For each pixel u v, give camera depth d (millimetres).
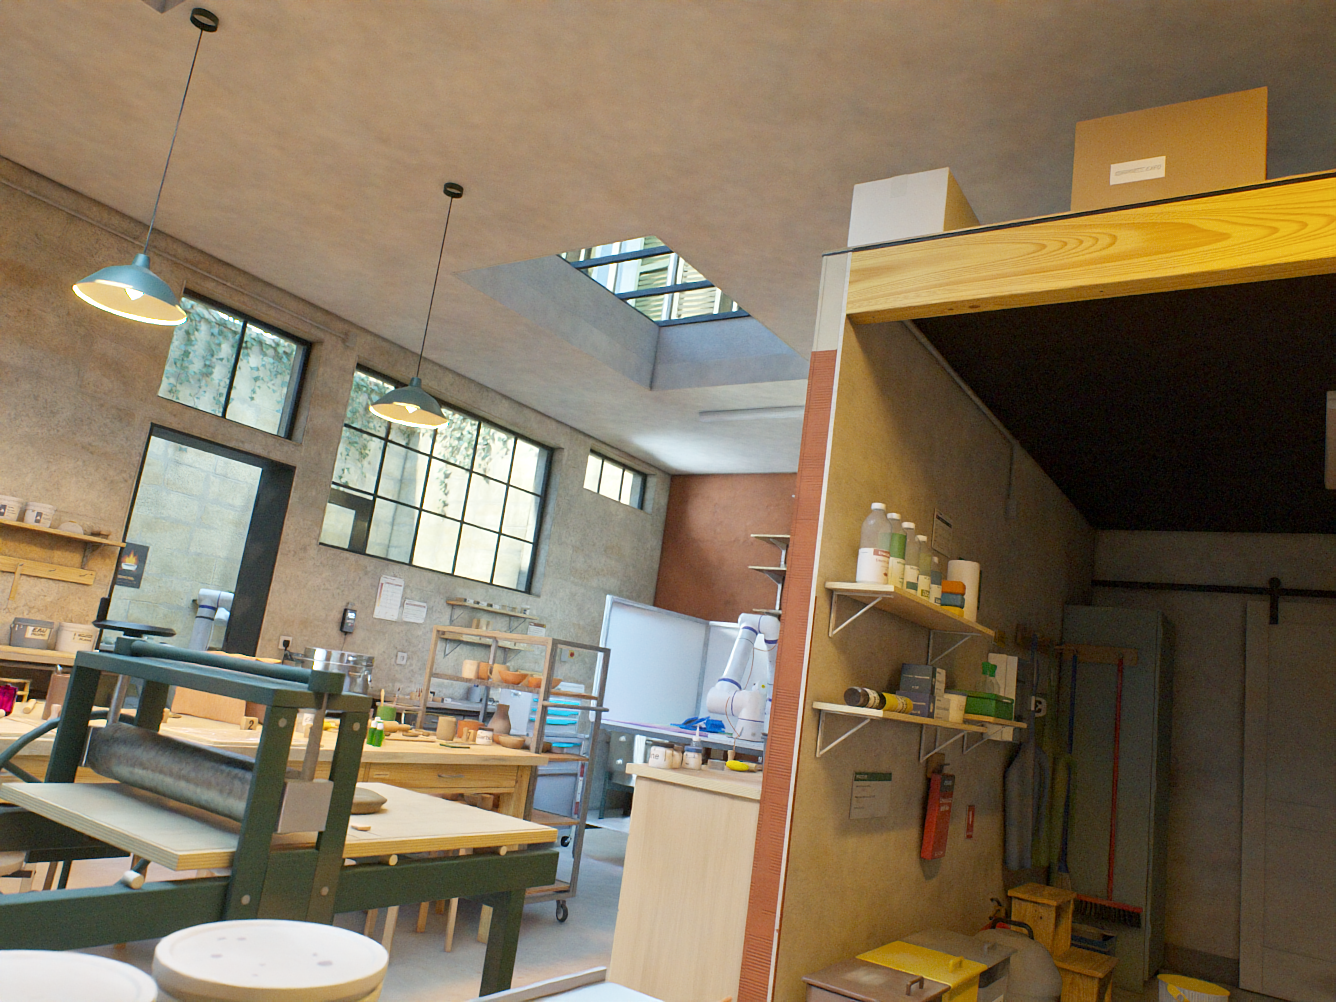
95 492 5063
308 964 975
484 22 3226
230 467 10005
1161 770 5037
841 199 4019
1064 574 5314
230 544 10011
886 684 3127
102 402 5088
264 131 4123
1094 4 2780
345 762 1380
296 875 1315
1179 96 3114
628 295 6606
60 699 2965
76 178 4825
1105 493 5167
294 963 972
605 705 6448
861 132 3540
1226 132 2416
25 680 4368
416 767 3633
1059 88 3155
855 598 2873
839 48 3110
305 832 1439
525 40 3289
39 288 4832
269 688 1294
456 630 4760
